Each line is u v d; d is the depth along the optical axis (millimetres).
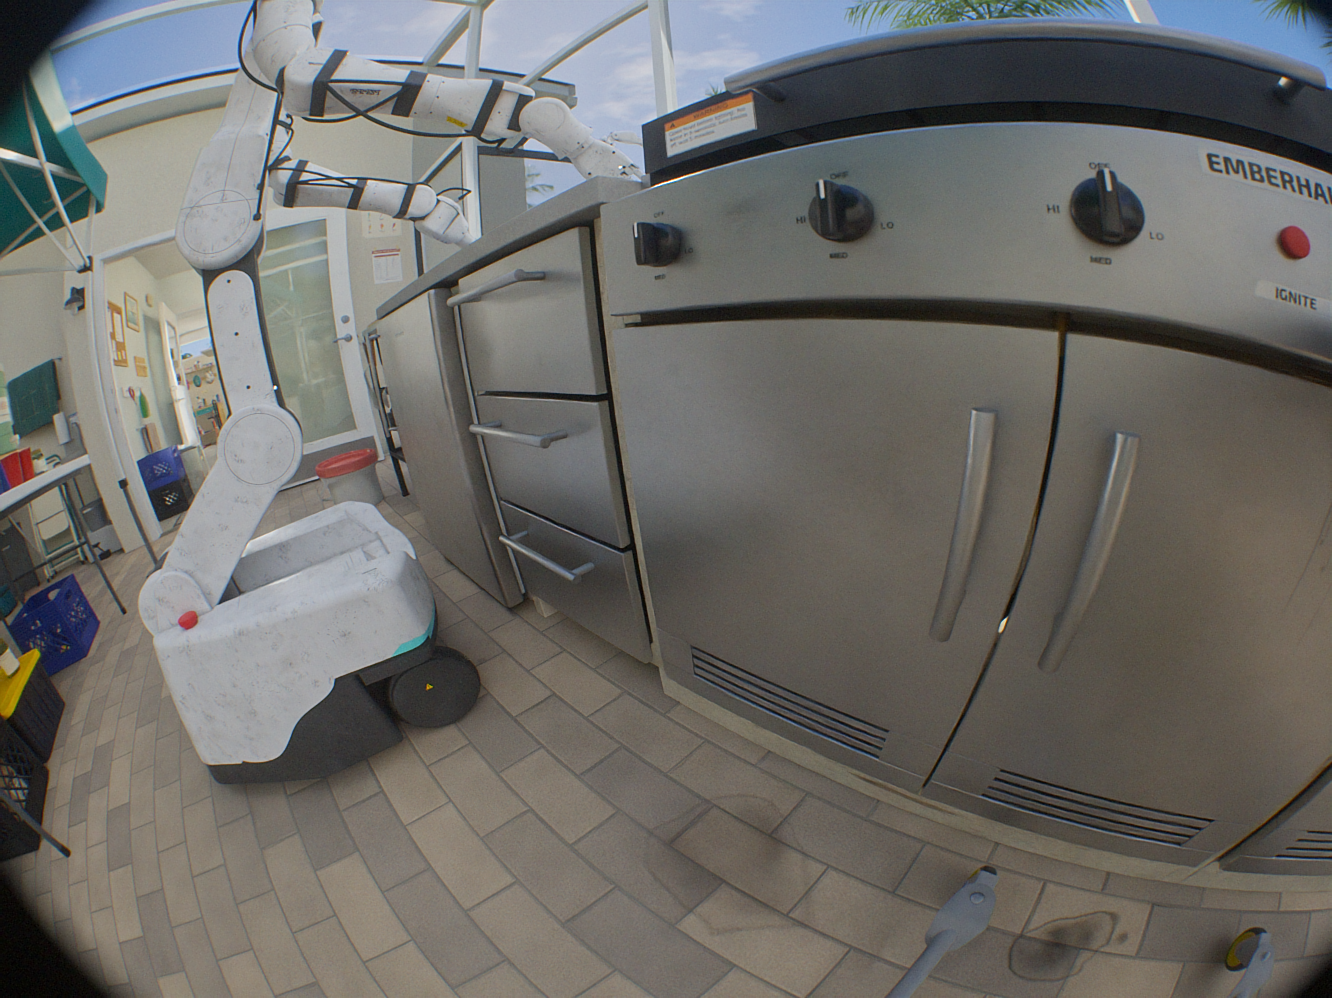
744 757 667
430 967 264
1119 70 126
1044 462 278
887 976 270
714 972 310
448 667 703
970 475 271
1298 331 104
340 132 1832
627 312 456
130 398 1750
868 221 264
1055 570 293
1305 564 138
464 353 844
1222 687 197
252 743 442
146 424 1958
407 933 309
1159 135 115
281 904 269
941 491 340
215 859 282
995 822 420
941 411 317
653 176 443
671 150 412
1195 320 157
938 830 475
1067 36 115
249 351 493
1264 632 168
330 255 2086
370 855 423
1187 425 195
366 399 2566
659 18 899
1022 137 177
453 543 1171
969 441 266
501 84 419
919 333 305
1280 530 154
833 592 448
